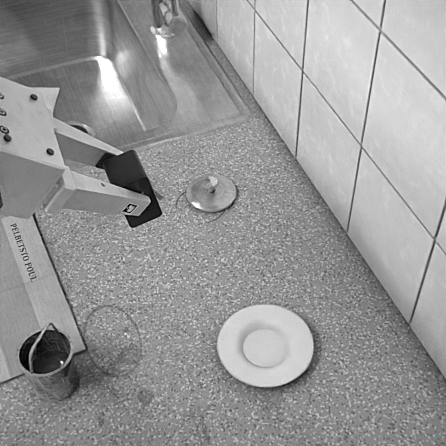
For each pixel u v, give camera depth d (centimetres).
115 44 142.5
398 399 78.5
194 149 105.5
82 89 142.7
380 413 77.5
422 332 81.6
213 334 84.4
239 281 89.5
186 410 78.1
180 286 89.1
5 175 53.3
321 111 90.3
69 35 144.6
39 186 55.3
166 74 117.0
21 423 77.4
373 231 86.1
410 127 71.4
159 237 94.4
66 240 94.3
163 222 96.1
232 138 106.9
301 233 94.5
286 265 91.0
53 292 88.3
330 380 80.2
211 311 86.6
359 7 74.9
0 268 90.9
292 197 98.8
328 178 94.2
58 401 79.1
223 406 78.3
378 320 85.3
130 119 136.4
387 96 73.9
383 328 84.6
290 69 95.6
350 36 77.7
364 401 78.5
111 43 145.0
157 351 83.0
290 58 94.6
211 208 96.8
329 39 82.6
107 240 94.2
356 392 79.2
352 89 80.8
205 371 81.2
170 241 93.9
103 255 92.6
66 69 147.1
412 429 76.2
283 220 96.0
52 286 88.9
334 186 93.1
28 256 92.1
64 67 147.5
